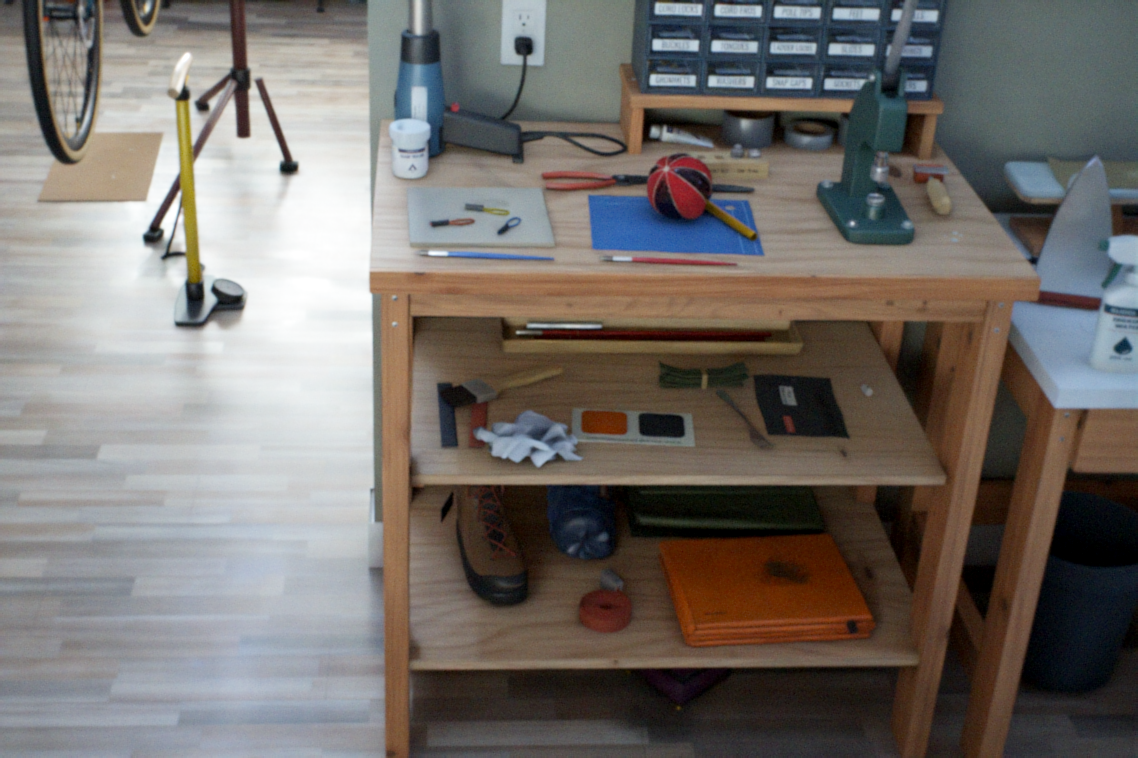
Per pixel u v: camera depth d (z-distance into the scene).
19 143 4.965
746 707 2.798
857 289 2.223
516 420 2.507
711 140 2.656
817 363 2.770
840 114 2.749
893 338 2.845
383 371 2.278
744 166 2.505
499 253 2.226
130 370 3.744
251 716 2.717
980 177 2.824
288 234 4.462
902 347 2.976
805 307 2.283
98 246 4.334
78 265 4.225
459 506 2.755
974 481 2.440
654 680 2.787
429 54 2.452
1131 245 2.243
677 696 2.751
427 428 2.516
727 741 2.719
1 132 5.040
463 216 2.313
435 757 2.651
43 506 3.237
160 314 4.001
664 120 2.732
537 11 2.622
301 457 3.446
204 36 6.003
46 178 4.721
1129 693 2.882
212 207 4.602
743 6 2.483
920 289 2.230
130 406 3.600
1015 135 2.791
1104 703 2.854
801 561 2.750
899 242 2.312
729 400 2.632
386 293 2.174
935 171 2.506
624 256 2.237
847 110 2.566
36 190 4.649
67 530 3.168
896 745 2.731
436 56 2.464
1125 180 2.673
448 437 2.493
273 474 3.382
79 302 4.037
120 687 2.766
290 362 3.815
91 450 3.430
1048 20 2.697
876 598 2.742
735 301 2.271
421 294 2.230
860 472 2.463
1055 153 2.813
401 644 2.508
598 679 2.846
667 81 2.532
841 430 2.569
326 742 2.670
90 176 4.750
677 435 2.528
